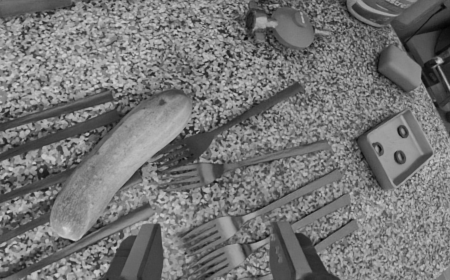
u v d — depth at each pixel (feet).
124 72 1.081
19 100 0.931
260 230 1.080
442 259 1.329
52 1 1.009
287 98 1.282
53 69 0.997
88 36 1.072
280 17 1.297
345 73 1.441
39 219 0.831
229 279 0.995
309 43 1.337
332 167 1.259
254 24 1.232
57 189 0.900
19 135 0.903
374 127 1.376
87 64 1.043
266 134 1.199
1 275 0.780
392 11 1.489
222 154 1.116
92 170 0.817
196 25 1.239
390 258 1.231
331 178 1.229
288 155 1.180
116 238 0.918
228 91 1.198
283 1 1.446
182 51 1.183
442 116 3.600
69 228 0.771
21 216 0.843
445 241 1.367
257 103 1.226
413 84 1.484
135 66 1.101
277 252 0.366
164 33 1.179
